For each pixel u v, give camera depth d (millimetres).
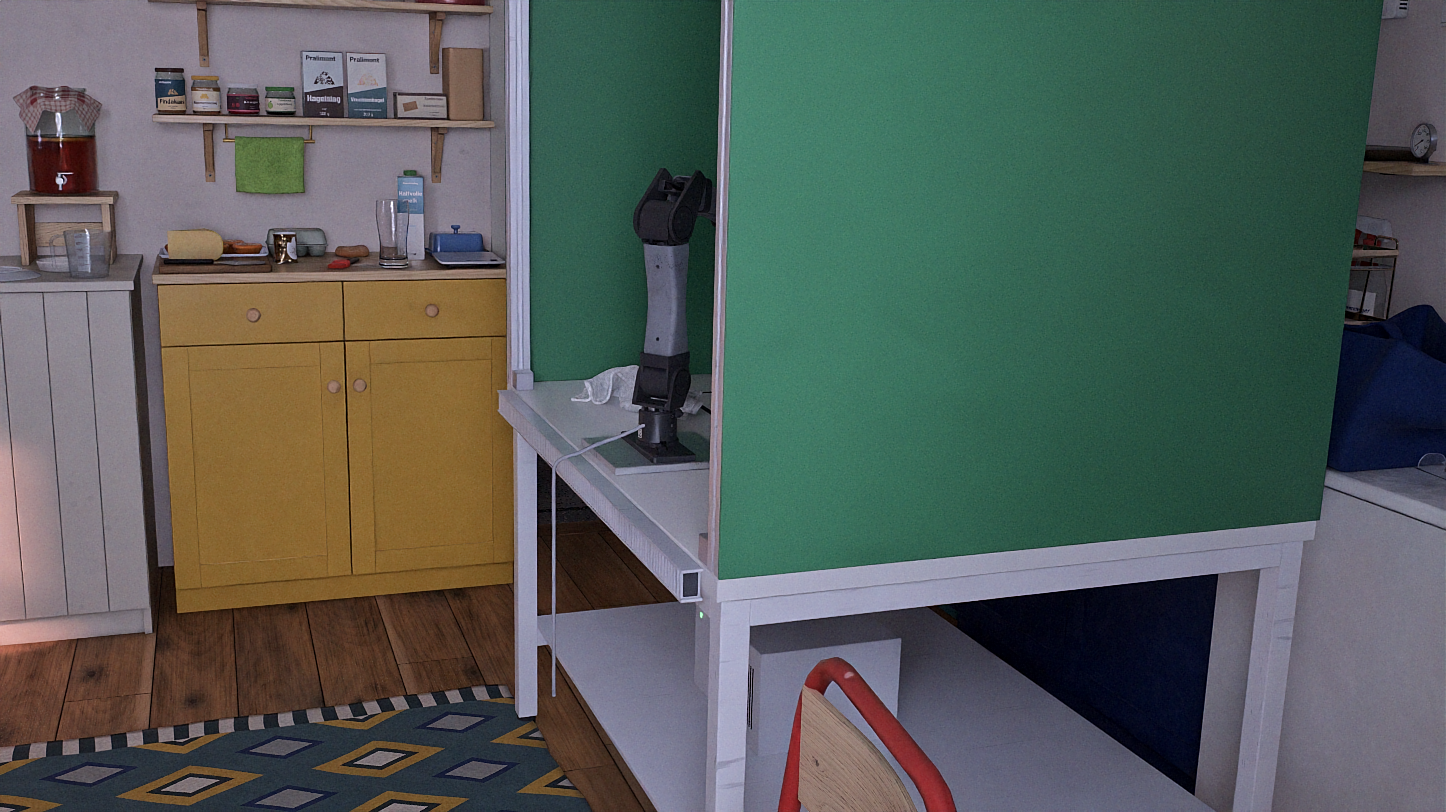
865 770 1247
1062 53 1802
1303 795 2328
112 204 3673
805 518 1816
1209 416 2008
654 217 2285
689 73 2941
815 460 1803
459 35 3969
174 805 2683
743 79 1662
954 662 2877
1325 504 2249
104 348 3328
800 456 1794
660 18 2895
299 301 3556
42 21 3618
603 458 2319
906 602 1916
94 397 3344
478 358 3740
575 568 4084
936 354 1832
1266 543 2104
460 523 3828
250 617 3645
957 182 1789
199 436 3553
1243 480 2055
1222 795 2520
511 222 2837
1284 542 2116
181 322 3473
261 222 3899
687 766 2403
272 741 2952
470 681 3291
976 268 1825
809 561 1831
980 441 1883
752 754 2453
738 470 1768
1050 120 1817
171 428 3519
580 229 2931
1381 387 2198
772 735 2443
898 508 1861
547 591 3891
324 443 3653
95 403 3347
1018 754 2480
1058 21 1791
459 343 3715
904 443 1843
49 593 3403
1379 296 2890
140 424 3469
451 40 3965
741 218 1698
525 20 2762
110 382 3348
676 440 2375
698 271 3041
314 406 3632
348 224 3978
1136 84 1850
